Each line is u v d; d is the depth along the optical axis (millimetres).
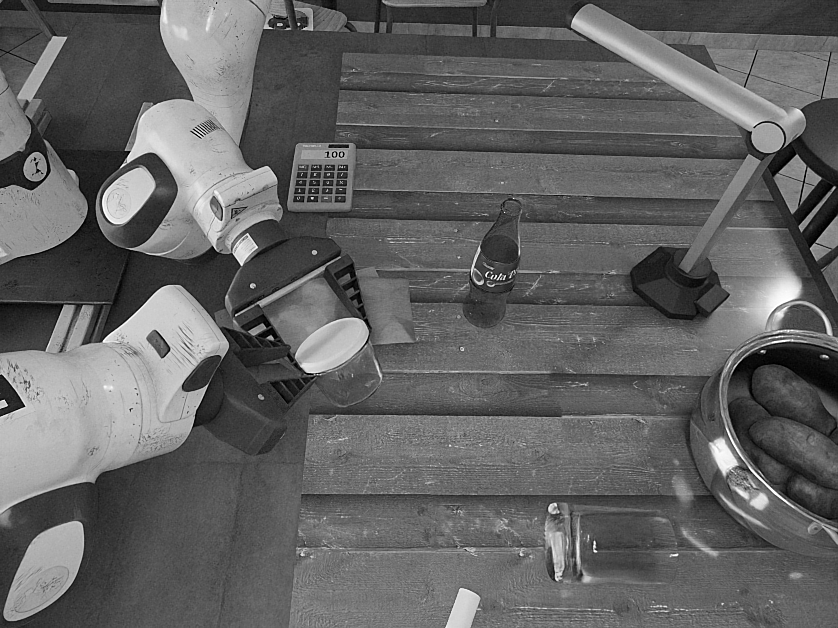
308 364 639
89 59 1171
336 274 696
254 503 695
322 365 630
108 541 664
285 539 674
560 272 912
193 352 412
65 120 1065
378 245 926
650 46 731
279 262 667
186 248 749
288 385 567
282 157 1035
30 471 346
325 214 963
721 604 653
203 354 410
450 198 993
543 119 1124
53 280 807
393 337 810
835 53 2808
